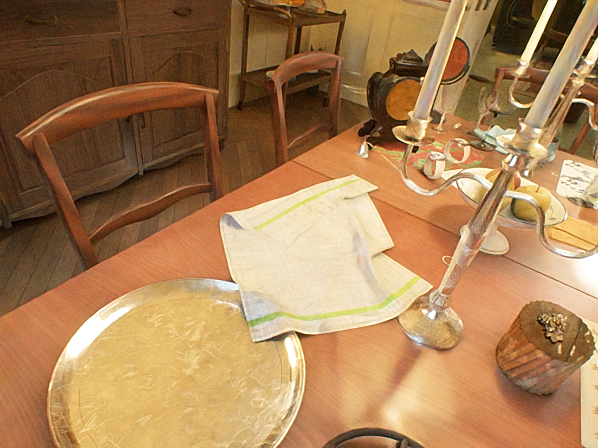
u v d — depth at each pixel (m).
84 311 0.583
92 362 0.518
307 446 0.475
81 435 0.446
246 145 2.779
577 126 4.307
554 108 4.267
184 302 0.620
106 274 0.647
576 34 0.389
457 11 0.441
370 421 0.511
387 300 0.676
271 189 0.931
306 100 3.718
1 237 1.721
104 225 0.842
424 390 0.559
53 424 0.438
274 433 0.473
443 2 3.084
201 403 0.495
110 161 1.953
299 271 0.717
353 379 0.557
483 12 2.733
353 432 0.472
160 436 0.457
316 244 0.787
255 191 0.914
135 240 1.828
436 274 0.768
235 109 3.285
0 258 1.624
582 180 1.236
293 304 0.651
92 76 1.690
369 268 0.721
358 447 0.482
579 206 1.092
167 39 1.908
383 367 0.580
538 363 0.551
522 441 0.519
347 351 0.593
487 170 0.900
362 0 3.428
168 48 1.937
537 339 0.554
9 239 1.718
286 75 1.174
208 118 0.966
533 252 0.878
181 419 0.476
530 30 7.018
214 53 2.205
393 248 0.815
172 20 1.884
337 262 0.752
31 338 0.536
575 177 1.247
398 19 3.332
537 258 0.861
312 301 0.663
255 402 0.506
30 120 1.559
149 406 0.483
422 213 0.943
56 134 0.709
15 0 1.346
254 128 3.032
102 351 0.533
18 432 0.442
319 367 0.564
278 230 0.803
